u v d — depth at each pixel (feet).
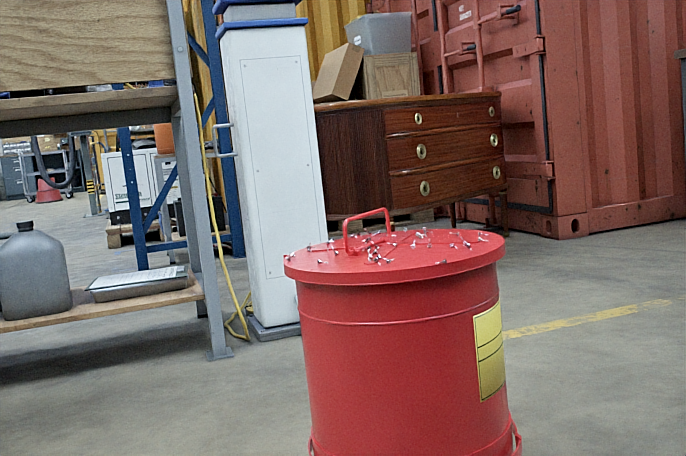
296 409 5.576
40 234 7.012
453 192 10.725
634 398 5.108
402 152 9.842
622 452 4.337
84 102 6.698
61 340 8.522
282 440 5.030
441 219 15.586
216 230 7.518
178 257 14.126
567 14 11.299
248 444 5.024
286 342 7.438
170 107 8.571
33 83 6.545
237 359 7.032
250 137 7.423
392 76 14.909
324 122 9.934
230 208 13.179
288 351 7.117
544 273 9.345
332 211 10.116
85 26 6.639
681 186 12.283
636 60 11.883
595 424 4.757
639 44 11.915
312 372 3.815
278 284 7.649
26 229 6.991
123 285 7.348
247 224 7.716
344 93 14.597
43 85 6.572
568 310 7.513
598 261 9.720
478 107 11.270
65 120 8.257
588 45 11.598
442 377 3.511
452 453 3.564
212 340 7.120
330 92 14.621
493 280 3.745
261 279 7.588
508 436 3.853
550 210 11.691
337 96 14.569
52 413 6.065
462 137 10.914
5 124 8.068
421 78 15.535
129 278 7.658
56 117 8.225
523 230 12.654
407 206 9.932
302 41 7.505
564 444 4.520
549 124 11.430
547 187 11.712
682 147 12.219
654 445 4.382
